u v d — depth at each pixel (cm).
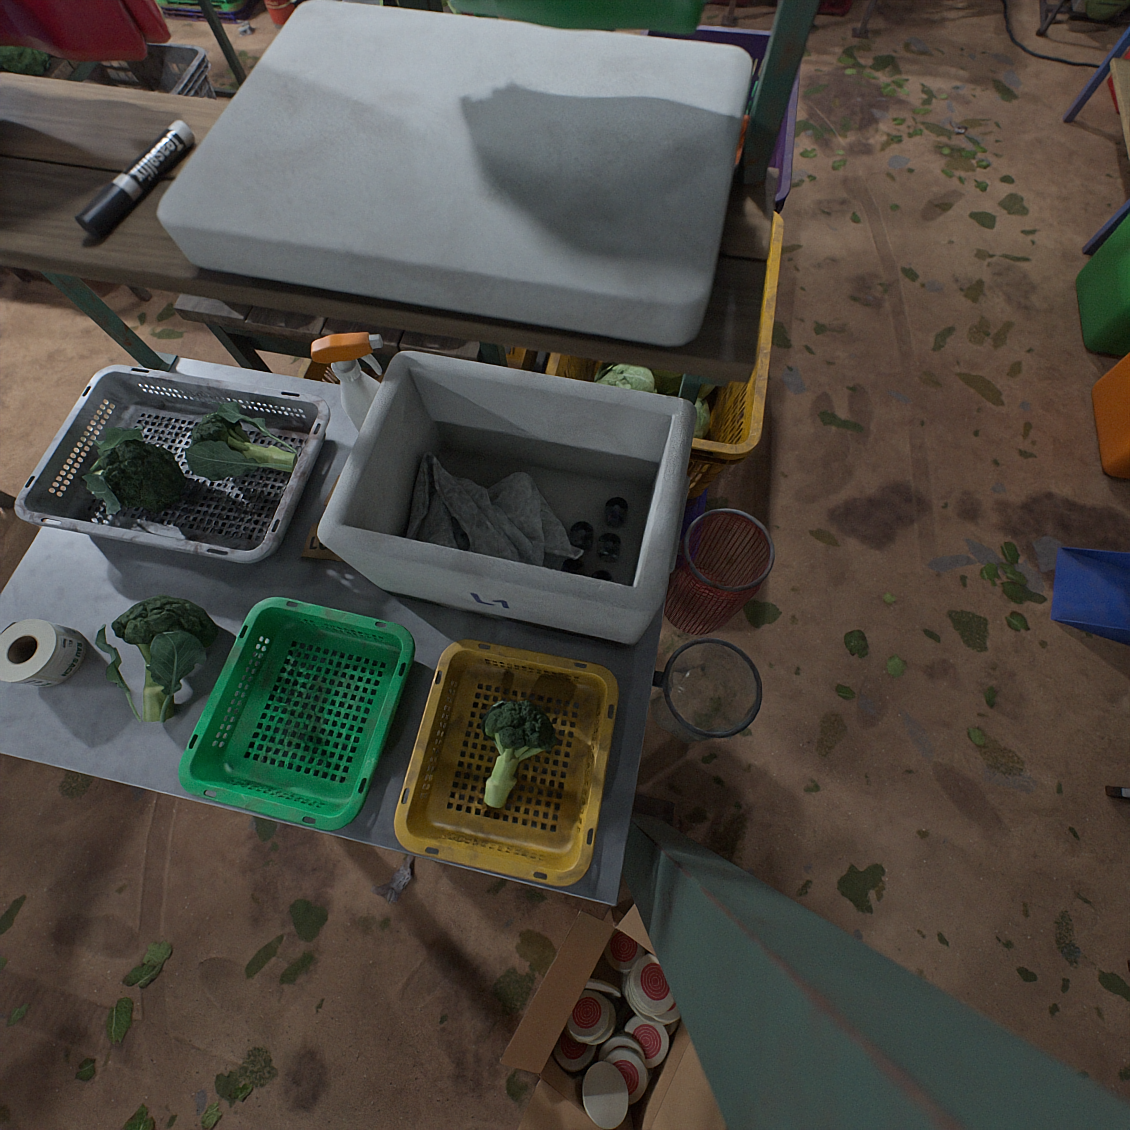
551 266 37.8
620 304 37.4
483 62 46.3
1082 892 136.6
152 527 87.6
